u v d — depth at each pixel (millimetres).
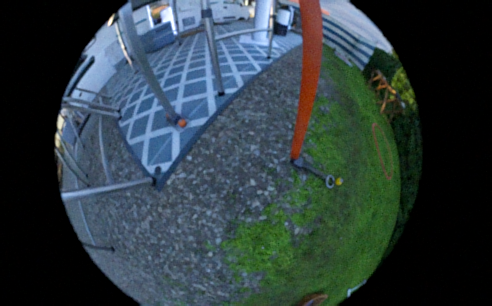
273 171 313
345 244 192
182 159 317
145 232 213
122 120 373
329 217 252
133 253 157
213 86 440
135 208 240
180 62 564
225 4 1391
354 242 182
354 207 254
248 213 262
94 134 343
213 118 371
